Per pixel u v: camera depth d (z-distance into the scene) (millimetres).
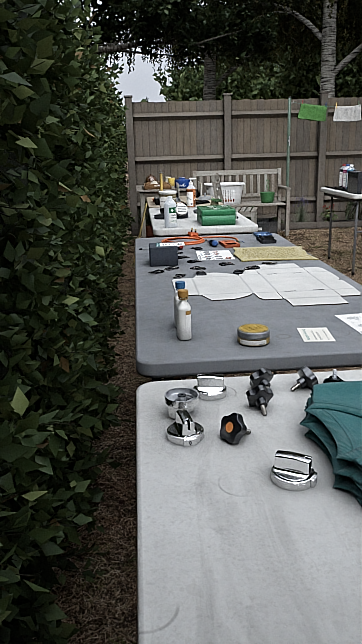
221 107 8242
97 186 2462
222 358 1259
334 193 5465
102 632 1472
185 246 2667
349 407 886
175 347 1334
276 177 8605
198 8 8934
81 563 1719
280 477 779
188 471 825
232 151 8439
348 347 1302
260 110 8295
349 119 7698
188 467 835
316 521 708
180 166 8440
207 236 2941
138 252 2548
